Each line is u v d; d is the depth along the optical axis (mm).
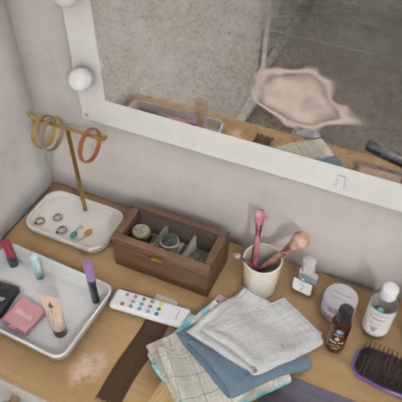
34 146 1196
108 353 991
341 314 908
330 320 1026
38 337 1008
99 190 1251
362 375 949
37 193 1261
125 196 1225
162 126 987
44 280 1095
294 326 1014
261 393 924
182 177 1103
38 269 1074
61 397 936
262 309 1041
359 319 1036
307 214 1025
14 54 1049
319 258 1093
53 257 1140
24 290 1079
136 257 1081
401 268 1017
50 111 1137
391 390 930
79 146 1033
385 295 921
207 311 1022
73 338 1007
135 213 1111
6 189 1153
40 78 1082
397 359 968
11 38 1028
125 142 1104
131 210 1116
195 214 1164
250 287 1051
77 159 1208
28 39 1024
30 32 1010
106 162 1172
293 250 991
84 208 1213
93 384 951
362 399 931
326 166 891
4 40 1013
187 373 915
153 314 1027
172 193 1149
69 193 1241
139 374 963
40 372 967
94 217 1207
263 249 1060
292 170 928
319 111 824
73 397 936
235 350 920
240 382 890
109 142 1124
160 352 932
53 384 952
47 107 1132
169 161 1087
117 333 1019
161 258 1046
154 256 1049
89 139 1145
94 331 1022
